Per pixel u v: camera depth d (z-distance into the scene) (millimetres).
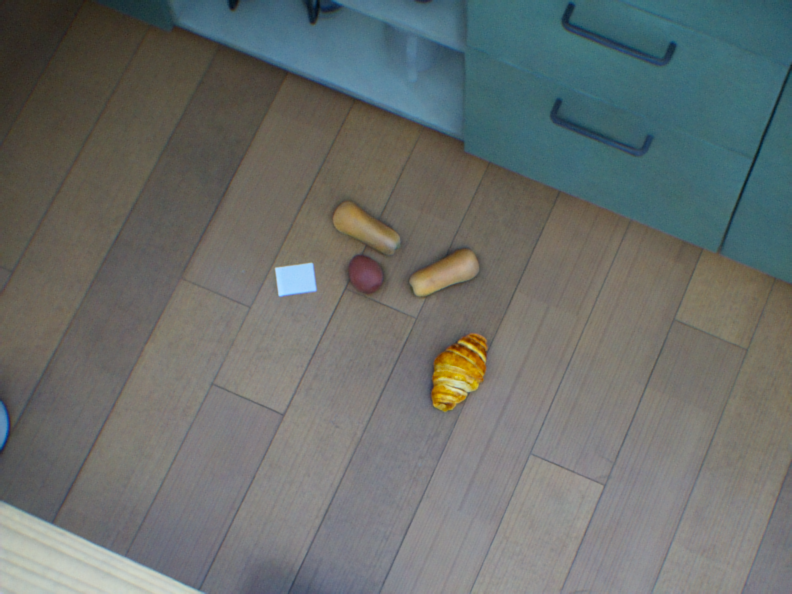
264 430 2671
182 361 2709
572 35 2246
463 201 2804
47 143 2836
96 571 1653
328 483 2643
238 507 2629
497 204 2803
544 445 2665
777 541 2615
